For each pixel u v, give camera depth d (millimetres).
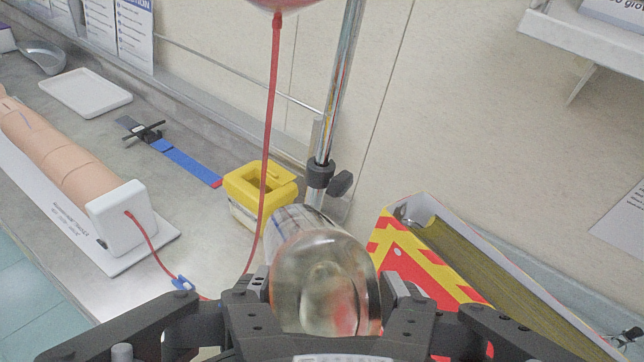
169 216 833
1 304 1344
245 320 107
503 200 634
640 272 554
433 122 631
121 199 648
